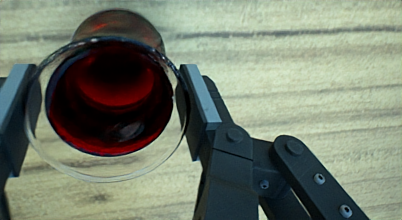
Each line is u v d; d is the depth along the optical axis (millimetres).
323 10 196
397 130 249
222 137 81
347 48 210
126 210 226
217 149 77
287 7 190
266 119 219
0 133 73
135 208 227
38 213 212
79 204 216
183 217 240
